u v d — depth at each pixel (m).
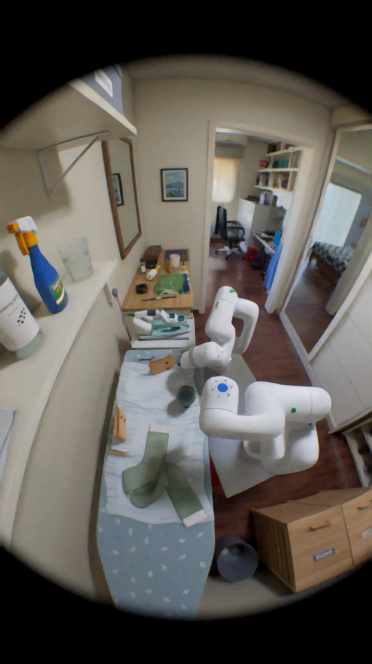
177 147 1.086
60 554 0.272
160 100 0.786
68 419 0.508
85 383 0.646
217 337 0.611
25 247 0.246
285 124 0.902
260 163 3.111
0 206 0.230
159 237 1.686
